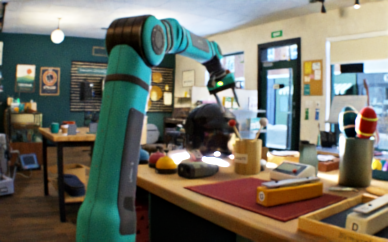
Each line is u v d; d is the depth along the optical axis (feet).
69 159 21.331
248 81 24.611
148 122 32.181
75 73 28.069
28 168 12.498
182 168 3.692
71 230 8.904
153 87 32.192
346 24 17.322
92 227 1.994
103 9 20.060
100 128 2.219
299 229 1.994
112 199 2.079
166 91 33.028
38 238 8.008
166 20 2.800
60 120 27.582
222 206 2.593
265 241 2.043
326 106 18.781
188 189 3.122
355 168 3.080
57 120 27.436
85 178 12.805
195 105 14.437
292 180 2.709
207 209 2.587
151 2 18.841
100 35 27.937
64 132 9.611
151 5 19.448
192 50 3.337
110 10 20.349
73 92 28.058
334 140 17.248
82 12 20.515
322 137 17.750
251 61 24.305
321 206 2.474
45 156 12.263
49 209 10.605
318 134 18.460
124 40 2.311
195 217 3.993
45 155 12.263
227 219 2.377
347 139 3.153
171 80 33.279
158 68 32.499
